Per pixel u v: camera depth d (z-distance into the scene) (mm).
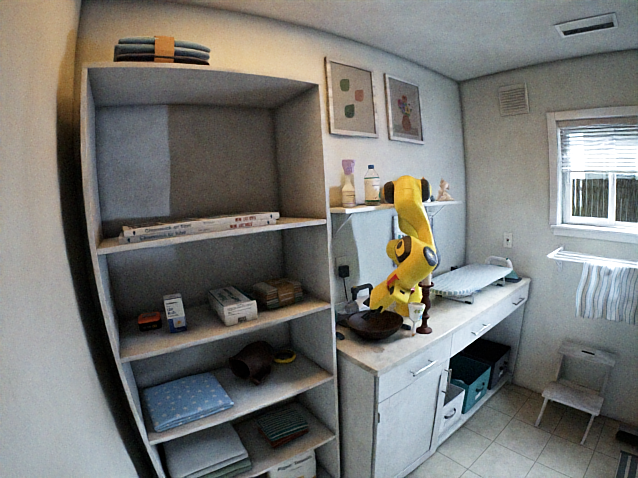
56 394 375
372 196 1541
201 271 1232
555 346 1821
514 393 1997
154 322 977
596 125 1410
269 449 1217
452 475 1395
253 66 1249
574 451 1302
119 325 1010
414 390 1243
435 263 961
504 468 1352
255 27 1219
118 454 671
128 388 785
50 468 254
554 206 1730
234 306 1006
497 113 1952
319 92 1033
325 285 1187
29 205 410
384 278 1871
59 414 358
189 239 856
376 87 1665
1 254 280
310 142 1126
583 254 1544
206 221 905
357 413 1221
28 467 205
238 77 901
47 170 542
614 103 1266
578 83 1419
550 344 1854
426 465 1504
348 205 1472
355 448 1272
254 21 1211
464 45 1506
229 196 1261
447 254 2246
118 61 698
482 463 1431
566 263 1720
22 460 199
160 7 974
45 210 513
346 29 1400
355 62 1560
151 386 1148
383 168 1761
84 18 819
